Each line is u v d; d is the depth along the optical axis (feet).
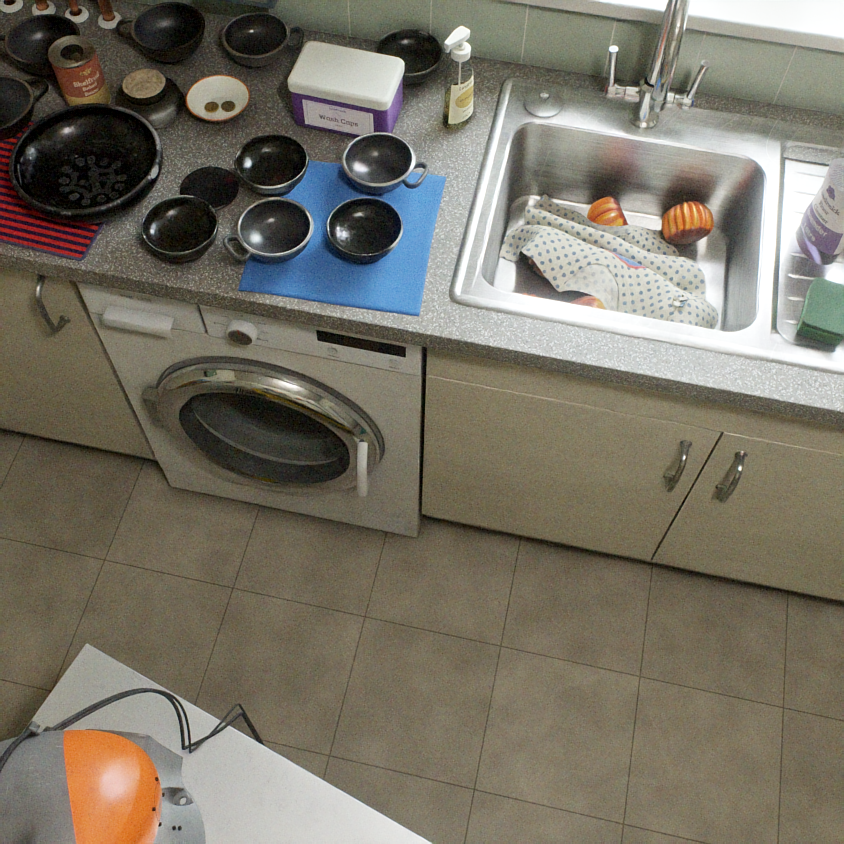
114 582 7.511
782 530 6.286
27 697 7.083
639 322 5.088
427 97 5.879
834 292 5.080
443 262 5.276
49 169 5.451
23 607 7.409
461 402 5.807
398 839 4.724
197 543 7.672
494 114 5.806
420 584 7.526
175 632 7.326
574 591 7.511
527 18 5.746
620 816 6.730
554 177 6.089
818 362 4.972
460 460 6.424
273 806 4.791
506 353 5.044
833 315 5.010
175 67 5.983
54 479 7.929
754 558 6.707
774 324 5.104
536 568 7.598
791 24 5.386
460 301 5.138
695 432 5.537
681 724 7.034
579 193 6.149
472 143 5.700
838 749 6.960
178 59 5.881
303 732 6.982
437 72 5.984
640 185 5.996
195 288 5.177
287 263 5.259
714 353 5.008
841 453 5.399
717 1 5.472
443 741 6.961
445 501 6.995
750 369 4.963
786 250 5.354
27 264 5.306
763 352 4.998
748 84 5.802
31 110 5.560
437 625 7.371
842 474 5.577
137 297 5.555
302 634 7.328
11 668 7.184
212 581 7.523
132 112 5.439
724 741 6.979
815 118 5.824
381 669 7.206
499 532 7.741
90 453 8.047
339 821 4.761
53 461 8.008
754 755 6.935
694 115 5.816
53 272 5.317
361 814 4.777
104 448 7.499
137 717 4.991
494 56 6.023
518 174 6.058
